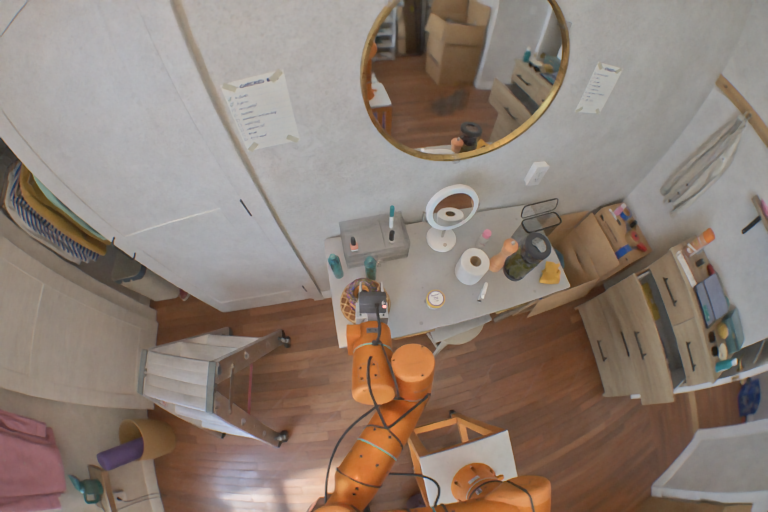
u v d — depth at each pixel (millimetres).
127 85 374
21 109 214
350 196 929
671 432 1041
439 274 1026
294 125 626
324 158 751
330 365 1554
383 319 710
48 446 362
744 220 504
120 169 551
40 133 308
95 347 979
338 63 506
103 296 1158
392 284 1010
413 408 550
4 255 423
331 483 1201
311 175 799
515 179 1021
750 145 369
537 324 1633
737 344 468
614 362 1238
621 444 1127
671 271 828
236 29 376
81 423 716
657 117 727
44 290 676
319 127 652
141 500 798
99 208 628
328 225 1056
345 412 1418
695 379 612
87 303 985
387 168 843
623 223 1313
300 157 726
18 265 513
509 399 1413
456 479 648
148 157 563
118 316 1233
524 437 1284
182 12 300
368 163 807
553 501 1026
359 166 811
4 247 425
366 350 593
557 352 1529
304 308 1728
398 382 556
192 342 1187
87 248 964
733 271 600
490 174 965
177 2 277
